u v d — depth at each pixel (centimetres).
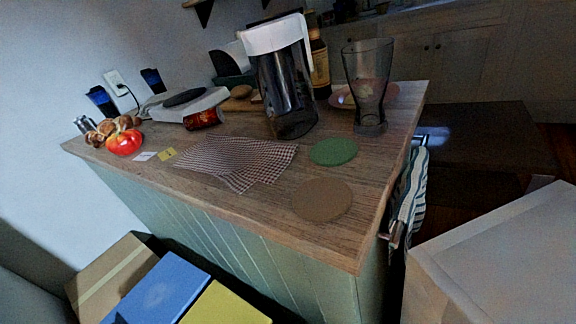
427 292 39.7
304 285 50.7
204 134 70.8
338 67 217.3
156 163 62.7
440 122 124.5
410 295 47.1
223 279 107.8
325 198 35.2
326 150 45.6
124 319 73.3
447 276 36.2
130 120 92.2
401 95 57.9
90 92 108.3
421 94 55.6
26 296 92.8
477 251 38.0
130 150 72.3
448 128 118.5
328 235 30.5
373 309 61.6
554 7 129.4
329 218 32.0
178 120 82.7
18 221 101.4
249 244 53.8
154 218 106.9
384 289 73.8
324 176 40.3
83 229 121.1
